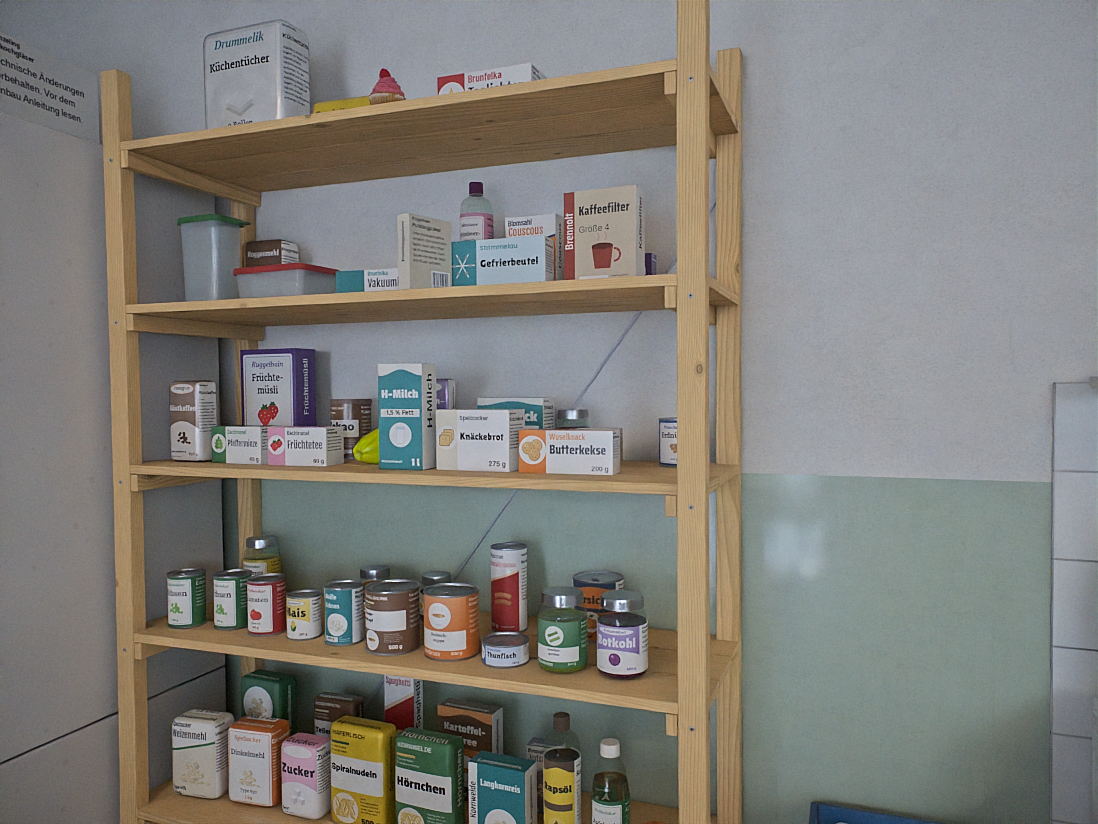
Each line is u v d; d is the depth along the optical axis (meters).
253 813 1.653
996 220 1.422
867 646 1.521
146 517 1.777
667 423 1.508
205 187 1.806
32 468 1.537
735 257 1.546
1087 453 1.380
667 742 1.664
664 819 1.614
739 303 1.550
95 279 1.658
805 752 1.568
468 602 1.478
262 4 1.951
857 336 1.508
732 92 1.537
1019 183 1.408
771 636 1.583
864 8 1.485
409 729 1.563
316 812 1.612
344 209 1.892
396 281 1.570
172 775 1.851
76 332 1.619
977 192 1.431
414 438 1.493
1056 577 1.402
